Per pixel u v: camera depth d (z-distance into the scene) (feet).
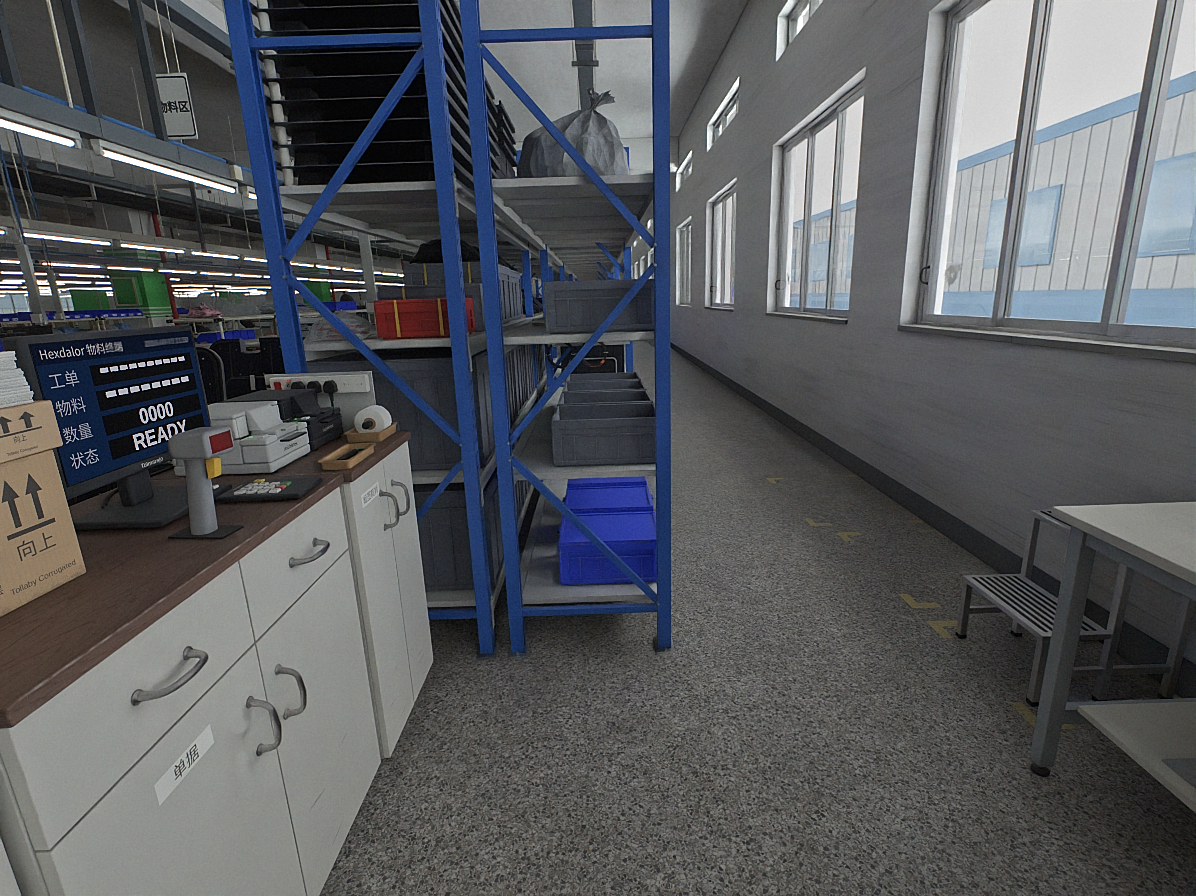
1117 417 6.729
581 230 10.051
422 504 7.164
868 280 12.763
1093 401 7.049
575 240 11.677
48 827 2.146
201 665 2.772
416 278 8.710
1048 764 5.129
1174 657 5.902
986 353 8.963
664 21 5.518
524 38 5.588
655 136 5.764
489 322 6.195
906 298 11.377
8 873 2.094
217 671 3.101
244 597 3.353
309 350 6.431
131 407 3.635
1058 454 7.616
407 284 8.707
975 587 6.852
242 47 5.537
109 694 2.426
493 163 8.924
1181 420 5.989
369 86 6.162
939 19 10.199
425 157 6.247
